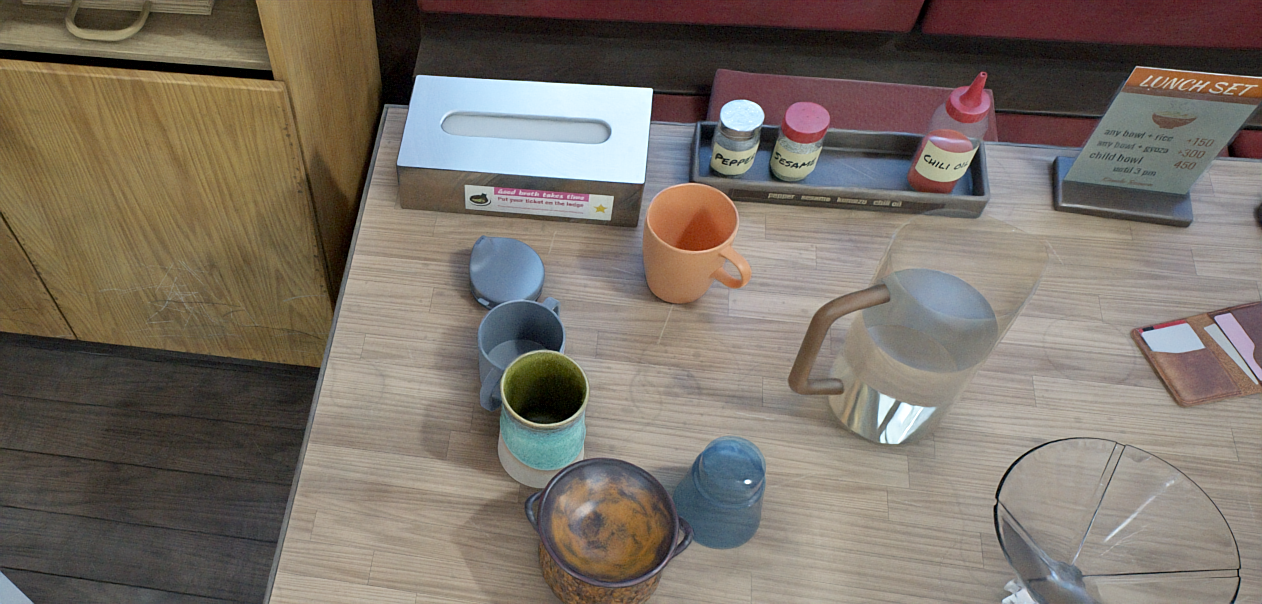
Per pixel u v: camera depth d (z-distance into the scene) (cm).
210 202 149.0
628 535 89.9
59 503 183.5
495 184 112.9
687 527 87.0
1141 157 106.5
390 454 103.7
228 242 156.2
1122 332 103.2
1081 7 142.6
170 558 176.3
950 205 110.0
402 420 105.5
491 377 100.0
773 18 152.4
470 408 105.5
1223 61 149.7
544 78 164.4
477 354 108.6
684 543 86.5
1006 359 102.9
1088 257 107.7
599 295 110.8
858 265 109.7
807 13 150.8
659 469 100.4
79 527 180.8
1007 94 154.1
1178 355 100.7
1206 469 95.8
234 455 184.8
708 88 160.1
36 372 197.5
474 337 109.6
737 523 97.1
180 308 174.1
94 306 178.7
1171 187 108.6
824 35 157.7
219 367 194.3
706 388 104.2
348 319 112.3
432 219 117.9
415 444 104.0
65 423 191.4
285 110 130.9
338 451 104.5
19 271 173.8
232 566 174.6
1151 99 101.0
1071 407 99.8
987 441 98.9
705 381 104.6
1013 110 152.6
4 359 199.7
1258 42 142.4
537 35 166.8
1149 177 108.3
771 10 151.4
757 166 116.5
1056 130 149.6
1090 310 104.7
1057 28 145.8
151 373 195.0
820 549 95.2
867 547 95.0
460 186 114.2
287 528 100.9
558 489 90.6
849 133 114.7
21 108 140.1
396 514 100.5
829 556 94.9
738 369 104.9
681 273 103.2
